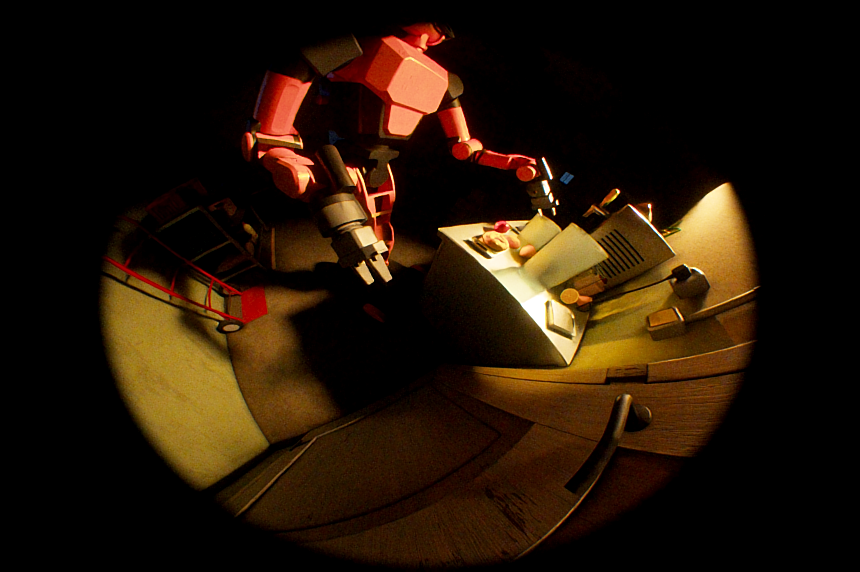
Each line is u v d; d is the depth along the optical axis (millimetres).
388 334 1044
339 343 924
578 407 130
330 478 141
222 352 548
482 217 2387
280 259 1120
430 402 468
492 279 381
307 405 644
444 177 2639
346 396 752
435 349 1062
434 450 199
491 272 379
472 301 518
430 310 878
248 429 351
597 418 91
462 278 496
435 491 93
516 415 200
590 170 1338
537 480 58
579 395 149
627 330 214
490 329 513
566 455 71
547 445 102
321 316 983
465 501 60
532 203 463
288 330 859
